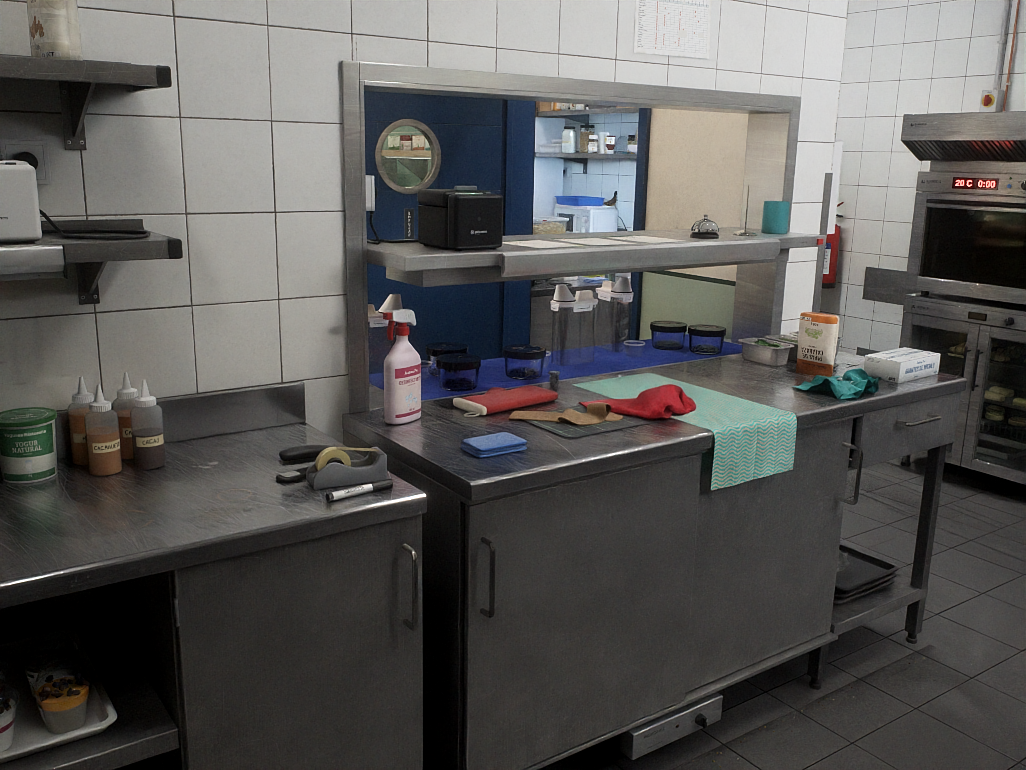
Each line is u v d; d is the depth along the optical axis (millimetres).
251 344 2178
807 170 3170
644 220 3811
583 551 2111
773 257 2837
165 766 1805
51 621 2048
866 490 4548
